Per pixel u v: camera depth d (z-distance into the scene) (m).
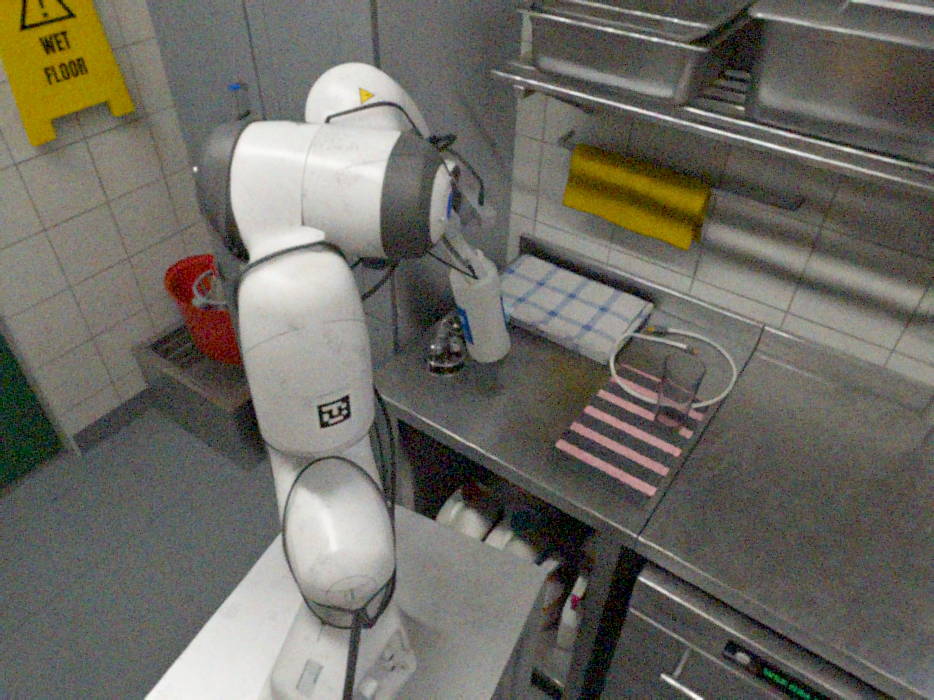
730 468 1.254
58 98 1.833
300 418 0.606
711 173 1.369
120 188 2.135
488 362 1.456
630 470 1.244
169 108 2.162
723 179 1.362
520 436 1.304
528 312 1.537
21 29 1.705
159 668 1.873
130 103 1.995
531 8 1.138
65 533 2.180
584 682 1.606
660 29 1.012
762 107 1.014
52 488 2.308
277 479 0.740
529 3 1.133
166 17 1.379
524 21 1.429
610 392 1.391
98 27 1.847
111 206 2.134
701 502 1.198
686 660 1.194
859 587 1.083
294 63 1.237
